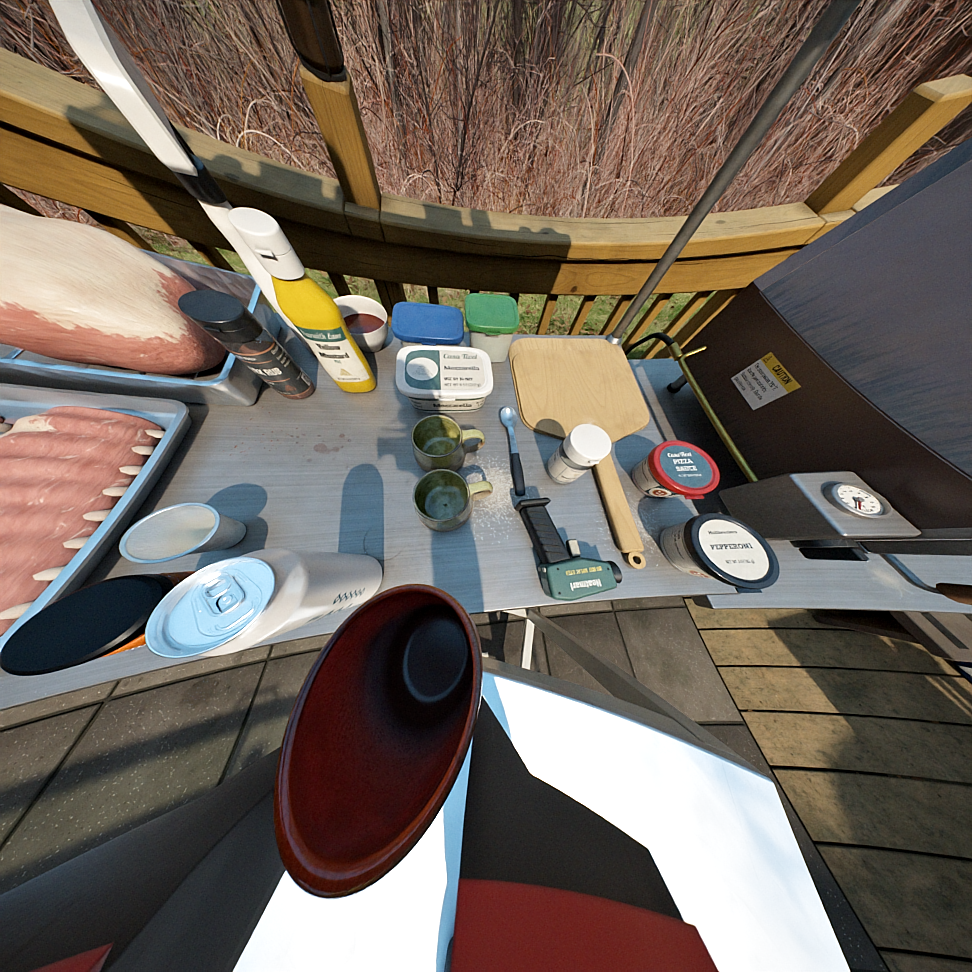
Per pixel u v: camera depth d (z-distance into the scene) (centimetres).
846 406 36.2
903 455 33.2
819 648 118.9
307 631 27.3
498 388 45.8
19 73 59.2
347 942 19.7
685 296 396.9
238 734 88.6
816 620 123.4
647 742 24.8
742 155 34.6
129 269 32.9
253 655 95.8
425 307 43.9
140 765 86.0
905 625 105.8
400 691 11.3
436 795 5.3
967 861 100.7
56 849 81.6
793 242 81.0
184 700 91.0
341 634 7.0
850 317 37.9
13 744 87.8
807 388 39.0
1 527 27.3
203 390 34.0
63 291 30.2
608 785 23.4
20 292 29.7
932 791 105.5
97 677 25.4
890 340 35.5
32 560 27.1
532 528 31.7
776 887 23.1
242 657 95.5
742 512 39.4
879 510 32.7
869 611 128.3
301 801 5.6
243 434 36.2
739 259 82.7
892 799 102.9
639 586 33.0
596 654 48.0
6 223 30.5
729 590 34.2
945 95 69.9
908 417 33.2
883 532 31.9
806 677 113.6
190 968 5.2
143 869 5.0
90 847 81.5
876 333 36.2
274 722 89.6
